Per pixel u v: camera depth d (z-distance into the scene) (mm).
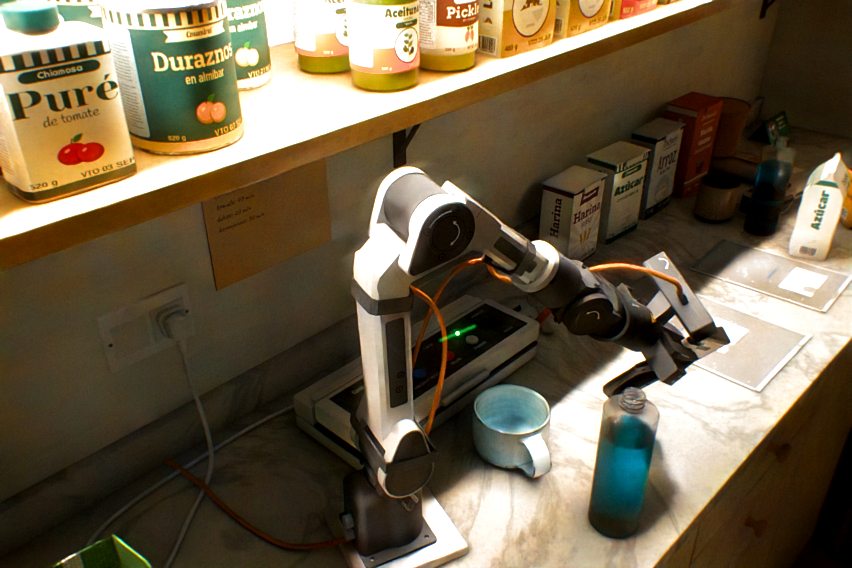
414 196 723
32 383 898
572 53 948
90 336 929
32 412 911
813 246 1508
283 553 927
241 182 657
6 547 928
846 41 1993
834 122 2081
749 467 1188
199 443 1089
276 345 1159
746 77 2087
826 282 1448
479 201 1405
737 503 1217
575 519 968
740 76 2055
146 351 985
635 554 923
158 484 1017
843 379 1508
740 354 1259
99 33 564
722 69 1959
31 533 946
